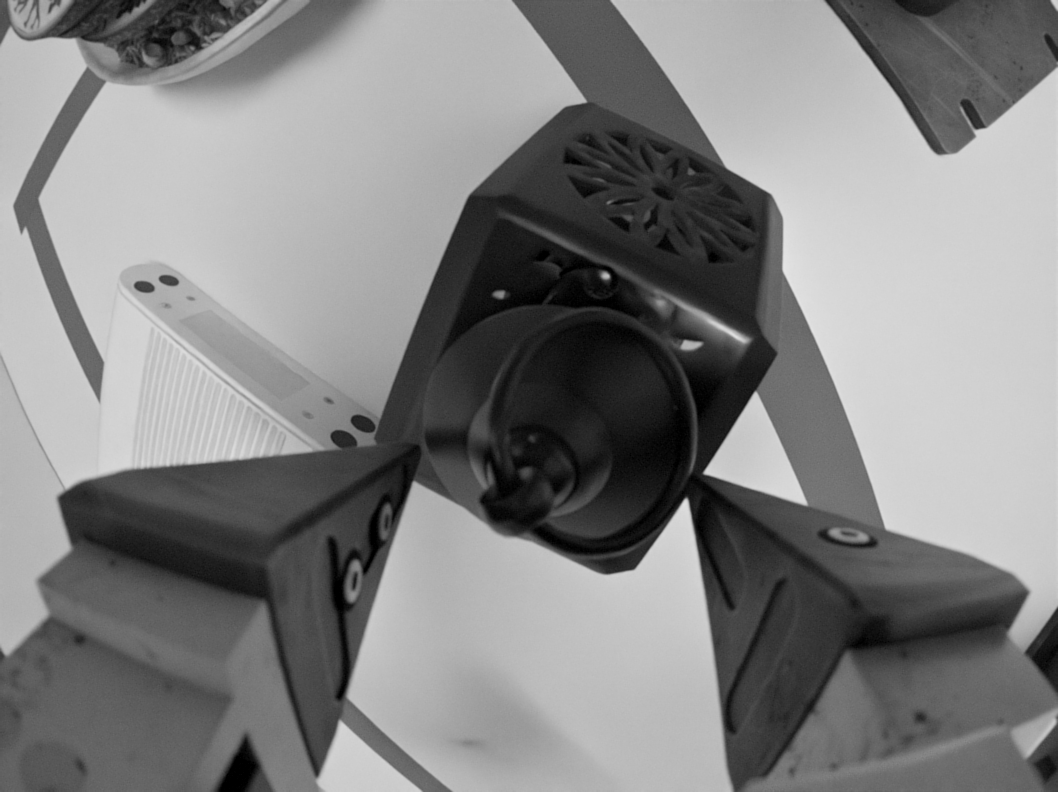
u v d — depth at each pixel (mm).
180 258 240
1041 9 112
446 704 306
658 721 279
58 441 317
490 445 69
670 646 258
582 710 286
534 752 309
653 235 101
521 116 192
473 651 283
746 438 216
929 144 162
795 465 215
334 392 240
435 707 309
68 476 327
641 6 169
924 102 150
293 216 222
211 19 146
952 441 197
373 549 73
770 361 98
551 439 77
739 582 67
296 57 197
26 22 85
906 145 165
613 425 83
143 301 206
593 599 256
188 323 216
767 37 164
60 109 226
